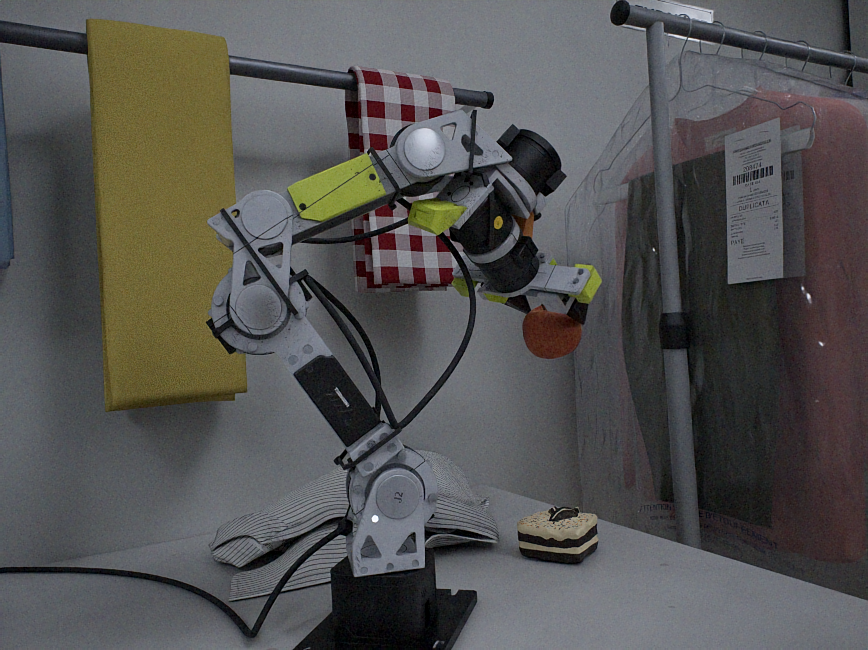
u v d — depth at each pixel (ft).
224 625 2.158
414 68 3.946
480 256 2.104
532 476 4.202
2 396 2.937
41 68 3.064
